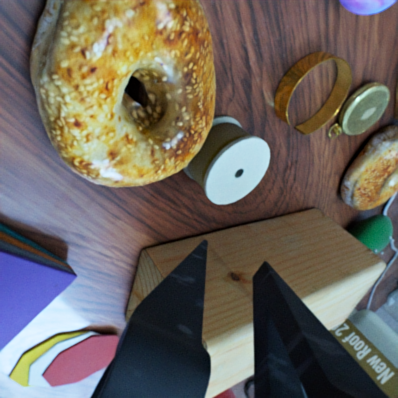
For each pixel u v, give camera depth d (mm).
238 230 297
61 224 201
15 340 242
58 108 130
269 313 129
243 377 272
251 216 311
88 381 337
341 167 346
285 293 125
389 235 439
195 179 218
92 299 261
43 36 129
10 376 262
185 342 77
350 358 105
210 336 204
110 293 268
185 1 131
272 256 279
